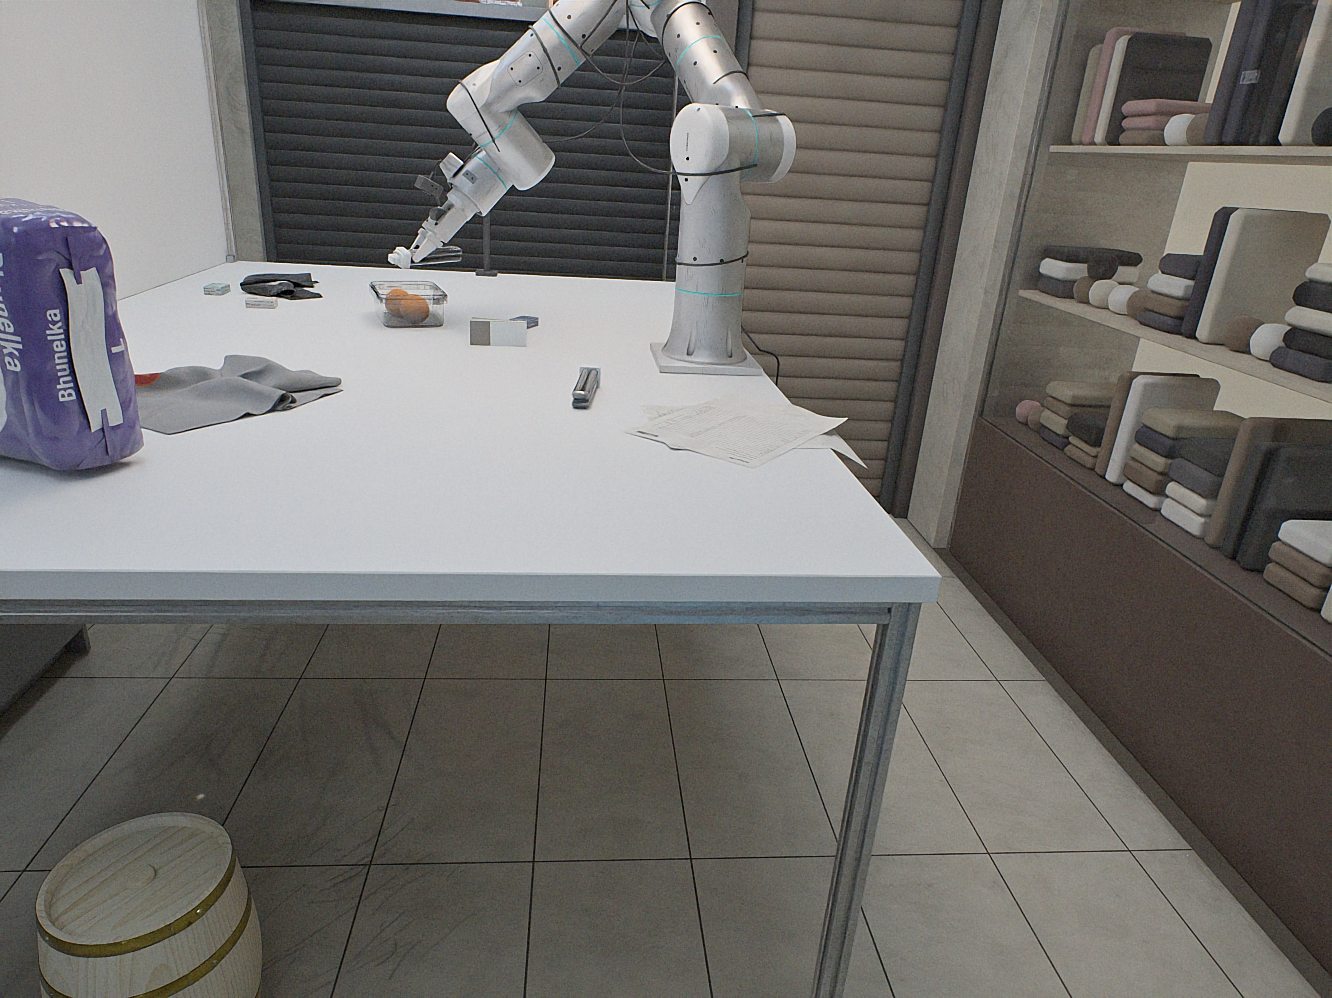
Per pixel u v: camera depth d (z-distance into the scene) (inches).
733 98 58.58
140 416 43.85
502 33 166.85
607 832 66.90
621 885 62.18
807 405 124.34
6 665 72.42
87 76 66.00
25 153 58.57
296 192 174.45
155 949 41.73
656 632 95.11
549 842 65.58
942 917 61.31
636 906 60.54
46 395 33.96
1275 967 59.13
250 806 67.11
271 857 62.57
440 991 53.61
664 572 31.57
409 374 55.17
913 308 119.48
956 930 60.34
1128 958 59.06
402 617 31.45
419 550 31.99
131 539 31.37
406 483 38.02
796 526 36.27
